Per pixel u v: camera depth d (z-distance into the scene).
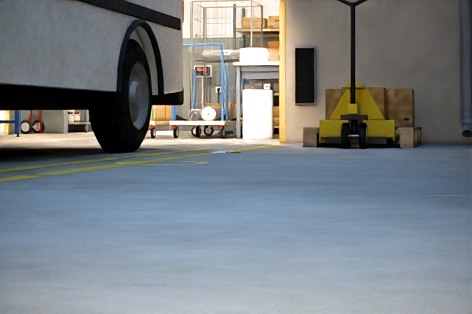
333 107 8.529
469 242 1.756
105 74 6.038
